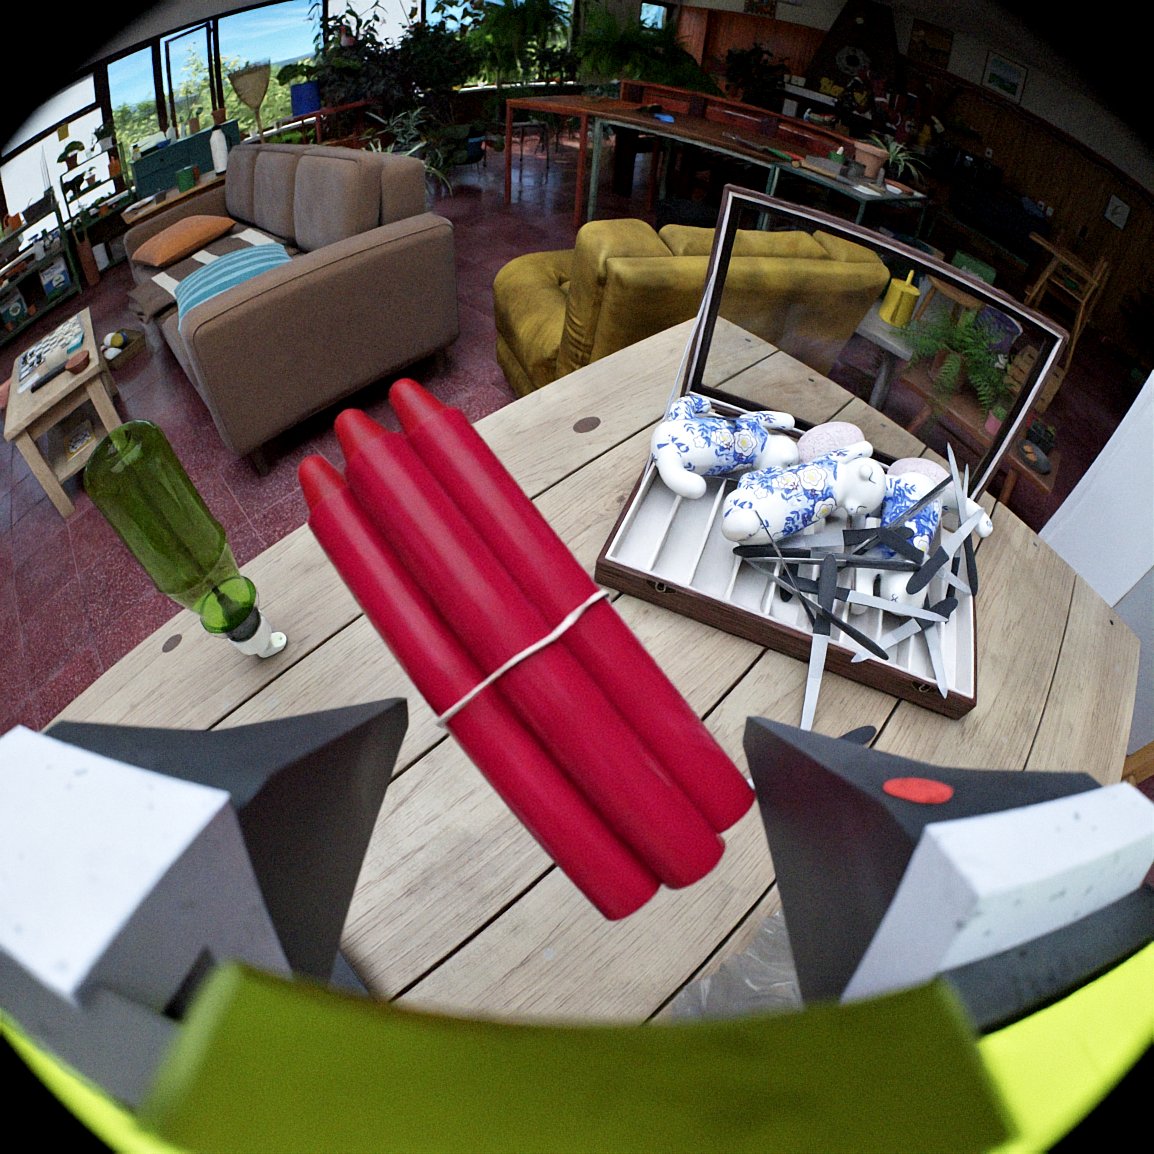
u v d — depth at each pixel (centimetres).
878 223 390.4
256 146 157.2
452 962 30.7
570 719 8.4
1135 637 49.5
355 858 7.6
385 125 317.8
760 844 36.5
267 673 41.1
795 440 61.5
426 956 30.8
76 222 244.2
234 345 116.1
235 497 151.3
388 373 163.1
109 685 38.4
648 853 8.4
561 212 298.2
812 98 433.3
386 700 10.1
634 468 56.4
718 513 53.3
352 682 41.4
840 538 45.1
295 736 6.9
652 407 62.4
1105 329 387.8
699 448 47.9
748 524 37.8
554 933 32.5
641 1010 29.6
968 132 359.3
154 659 40.4
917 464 48.8
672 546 50.6
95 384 126.9
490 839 35.8
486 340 202.3
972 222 447.8
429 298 152.8
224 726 38.1
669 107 259.1
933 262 36.9
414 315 153.4
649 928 32.9
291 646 42.6
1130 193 254.0
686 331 73.5
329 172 125.6
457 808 36.8
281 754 6.0
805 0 356.1
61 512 139.8
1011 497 180.0
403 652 9.1
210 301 109.8
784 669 44.6
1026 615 49.8
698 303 98.1
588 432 59.1
